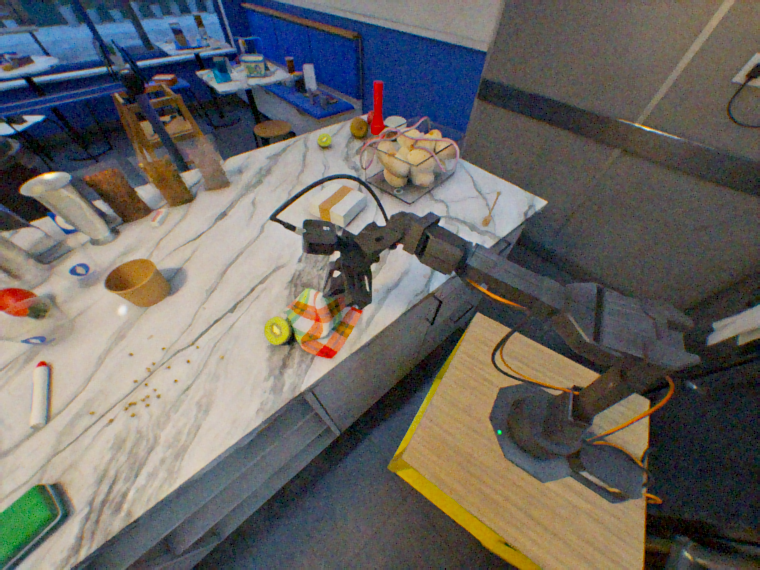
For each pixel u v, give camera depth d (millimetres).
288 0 2587
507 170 1820
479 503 535
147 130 1981
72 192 605
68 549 350
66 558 345
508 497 541
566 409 487
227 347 528
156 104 1802
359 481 1126
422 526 1042
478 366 709
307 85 2675
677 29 1020
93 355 513
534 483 556
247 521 1043
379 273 652
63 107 2791
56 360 506
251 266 660
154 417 449
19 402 459
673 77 1085
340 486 1115
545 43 1333
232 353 521
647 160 1272
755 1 876
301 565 971
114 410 454
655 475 791
